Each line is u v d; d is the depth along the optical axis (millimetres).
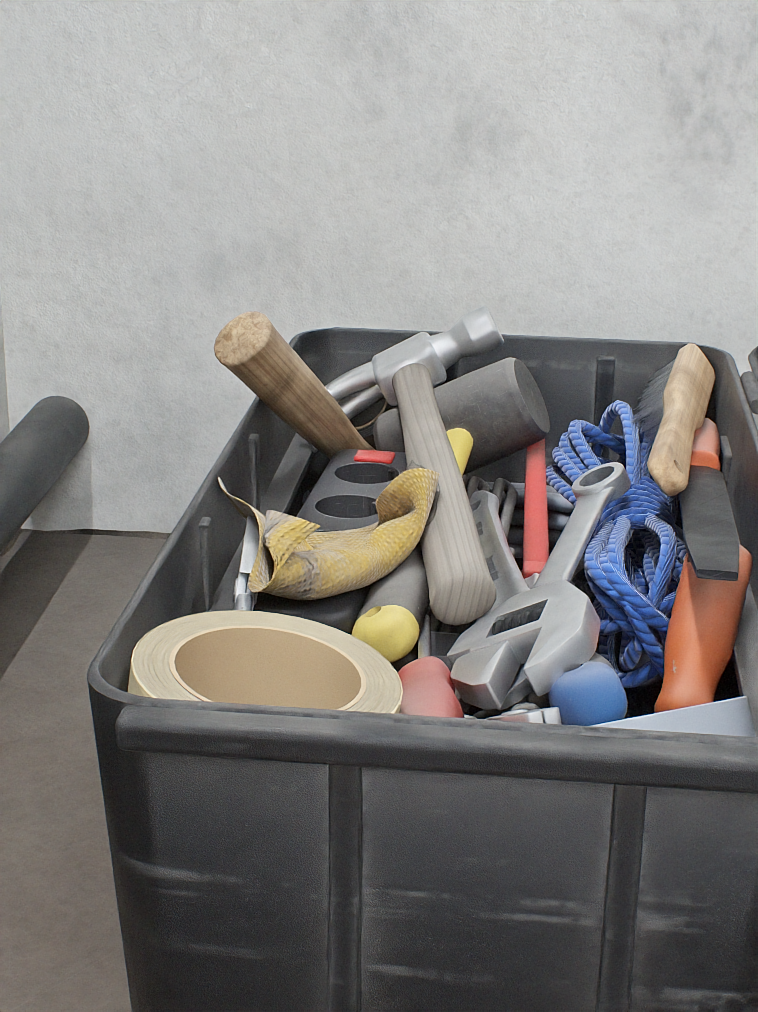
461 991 662
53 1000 785
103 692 633
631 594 835
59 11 1201
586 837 627
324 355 1145
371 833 637
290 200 1236
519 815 626
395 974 662
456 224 1233
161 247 1255
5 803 950
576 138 1205
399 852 639
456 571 805
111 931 837
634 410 1136
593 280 1240
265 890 652
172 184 1238
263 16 1192
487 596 805
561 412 1142
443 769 607
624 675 863
